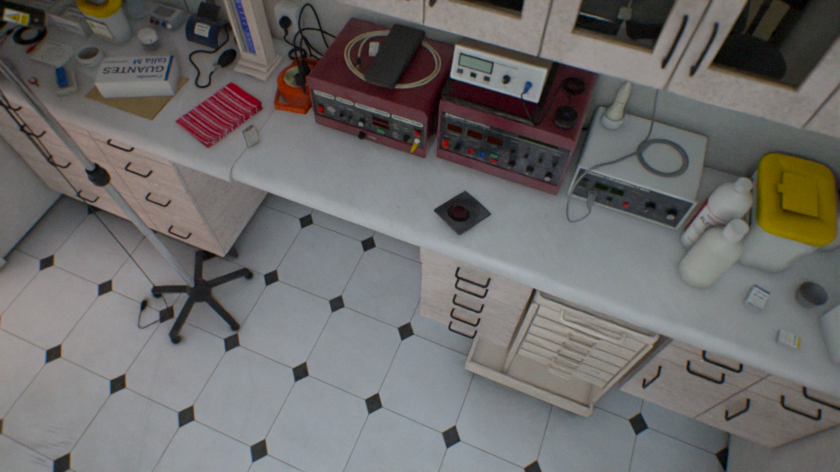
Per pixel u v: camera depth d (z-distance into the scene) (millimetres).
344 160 1705
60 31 2017
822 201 1384
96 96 1839
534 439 2151
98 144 2009
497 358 2219
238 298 2461
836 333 1363
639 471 2092
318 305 2444
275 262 2557
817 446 1605
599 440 2150
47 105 1827
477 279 1649
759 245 1420
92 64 1906
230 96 1828
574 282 1488
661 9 1164
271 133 1762
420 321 2406
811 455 1617
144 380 2268
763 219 1360
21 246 2598
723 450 2132
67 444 2137
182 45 1978
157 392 2242
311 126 1778
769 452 1838
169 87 1811
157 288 2418
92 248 2593
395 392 2245
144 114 1798
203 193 2143
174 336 2307
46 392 2241
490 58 1375
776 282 1490
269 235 2633
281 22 1827
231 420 2185
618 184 1518
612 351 1697
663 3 1173
